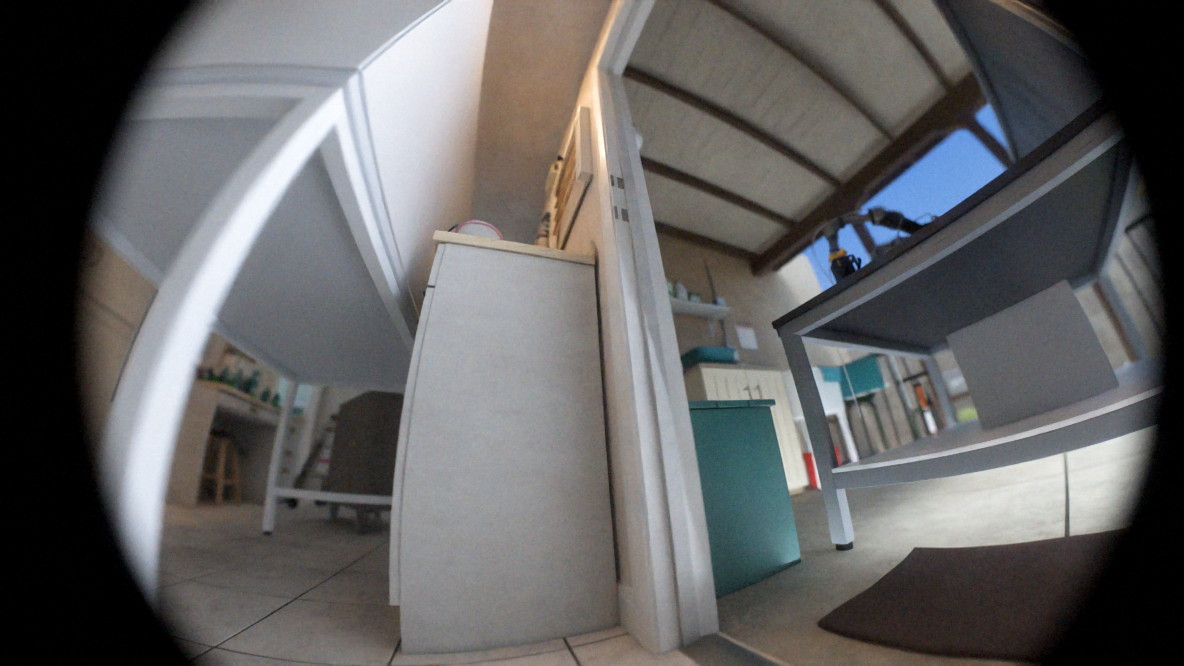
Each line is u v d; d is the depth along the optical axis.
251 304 0.646
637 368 0.609
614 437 0.649
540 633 0.443
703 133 2.191
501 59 1.447
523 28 1.312
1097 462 0.443
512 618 0.440
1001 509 0.531
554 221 1.546
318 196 0.417
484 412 0.588
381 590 0.599
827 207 2.554
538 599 0.471
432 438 0.528
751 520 0.682
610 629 0.481
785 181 2.584
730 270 3.260
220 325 0.687
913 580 0.398
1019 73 0.512
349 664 0.285
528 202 2.467
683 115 2.060
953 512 0.664
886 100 1.777
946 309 0.995
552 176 1.891
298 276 0.587
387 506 1.327
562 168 1.509
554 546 0.526
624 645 0.421
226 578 0.408
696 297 2.659
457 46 0.648
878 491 1.283
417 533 0.448
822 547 0.747
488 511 0.512
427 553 0.440
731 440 0.764
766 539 0.673
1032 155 0.352
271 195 0.218
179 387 0.133
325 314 0.751
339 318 0.780
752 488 0.724
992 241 0.590
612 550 0.560
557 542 0.531
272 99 0.238
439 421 0.546
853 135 2.095
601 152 0.948
